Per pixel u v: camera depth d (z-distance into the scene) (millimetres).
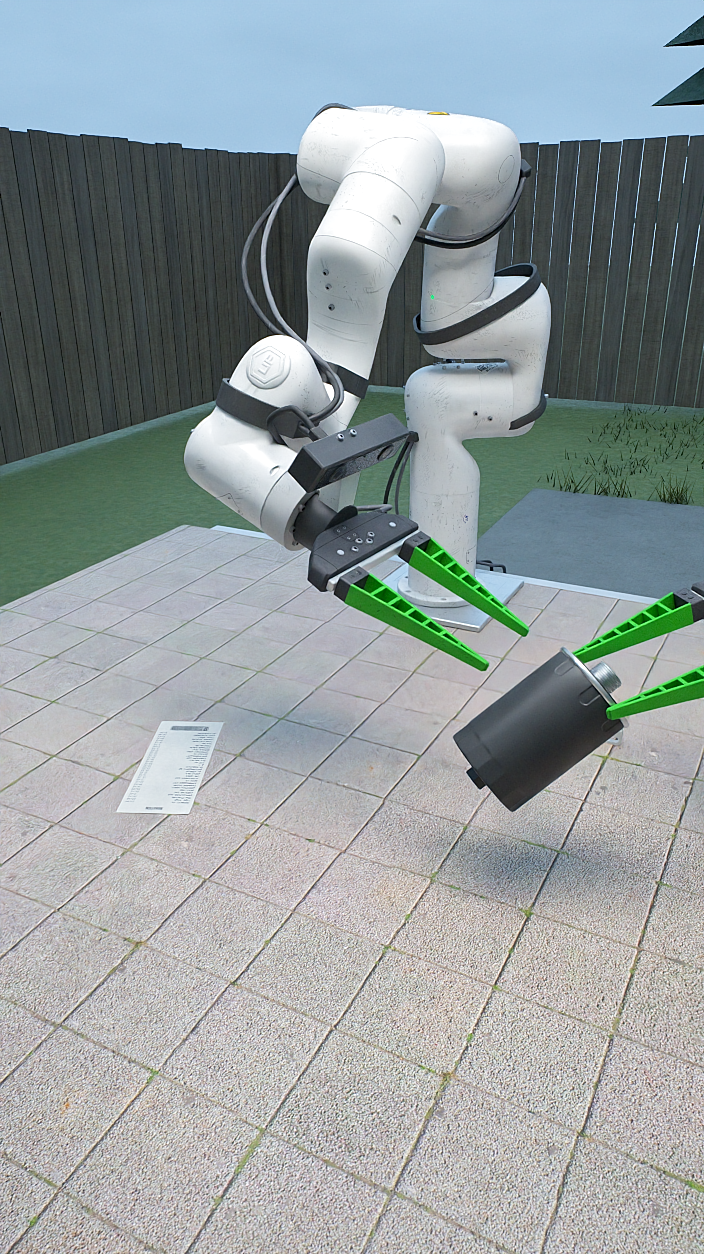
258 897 735
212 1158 535
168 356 6579
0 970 669
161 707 1019
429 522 1217
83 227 5633
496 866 767
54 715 1006
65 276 5566
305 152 884
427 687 1056
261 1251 489
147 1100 570
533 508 4612
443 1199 512
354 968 665
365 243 827
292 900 731
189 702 1029
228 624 1224
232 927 705
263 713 1005
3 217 5088
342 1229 498
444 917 712
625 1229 498
